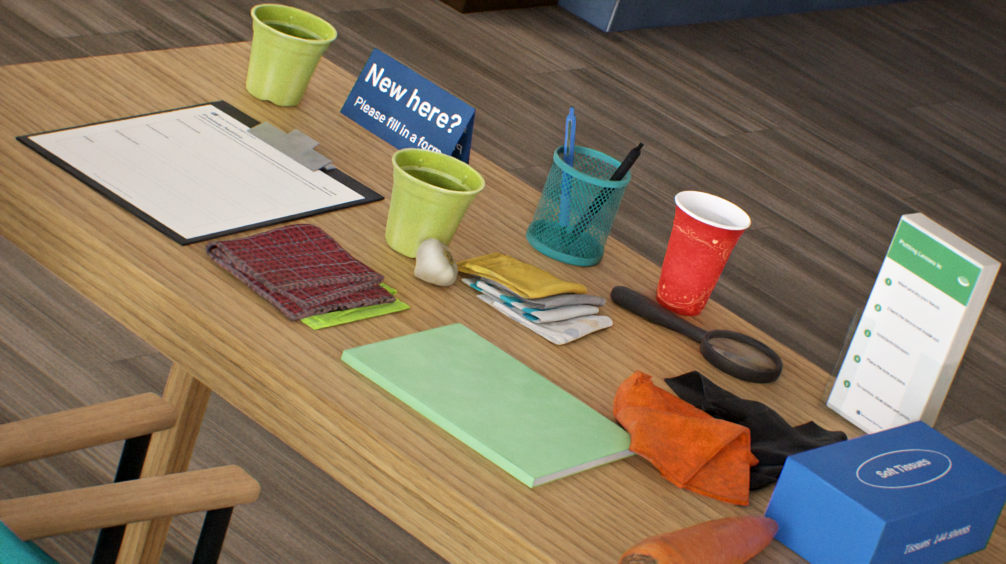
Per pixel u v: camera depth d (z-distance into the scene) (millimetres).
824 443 2810
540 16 6212
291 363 2650
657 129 5811
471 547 2558
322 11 5811
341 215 2985
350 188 3047
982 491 2686
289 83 3184
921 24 7091
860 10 7029
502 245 3048
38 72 3070
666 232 5332
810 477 2608
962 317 2820
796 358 3026
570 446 2654
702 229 2984
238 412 4186
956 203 5988
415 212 2919
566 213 3082
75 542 3726
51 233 2828
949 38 7061
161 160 2957
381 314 2799
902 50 6842
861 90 6463
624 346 2916
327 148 3134
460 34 5947
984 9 7404
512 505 2540
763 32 6616
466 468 2574
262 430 4161
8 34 5187
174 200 2879
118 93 3087
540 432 2660
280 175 3019
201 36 5477
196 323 2688
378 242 2954
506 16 6141
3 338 4158
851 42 6766
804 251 5467
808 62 6522
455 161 2977
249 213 2908
